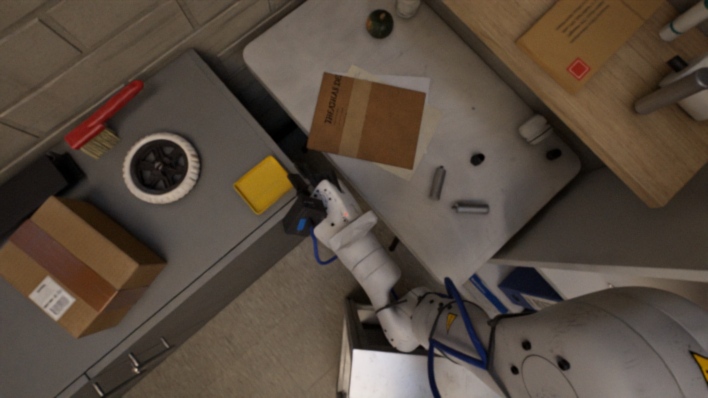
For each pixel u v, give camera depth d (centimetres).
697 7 42.4
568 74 44.6
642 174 44.0
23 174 63.5
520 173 80.6
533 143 78.3
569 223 66.5
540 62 45.5
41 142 67.4
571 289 65.2
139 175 67.8
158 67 72.7
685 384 16.2
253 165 70.5
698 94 41.9
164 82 72.9
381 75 83.3
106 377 72.6
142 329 64.6
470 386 68.5
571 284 65.3
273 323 141.2
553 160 81.4
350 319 98.7
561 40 45.4
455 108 82.8
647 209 50.9
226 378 137.1
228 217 68.5
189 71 73.5
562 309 20.2
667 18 48.0
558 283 65.3
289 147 154.2
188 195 69.0
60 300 55.3
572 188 81.3
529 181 80.3
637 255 43.9
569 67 44.7
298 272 145.0
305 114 81.2
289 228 51.5
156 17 63.1
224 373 137.4
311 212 50.3
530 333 20.6
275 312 142.0
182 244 67.3
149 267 60.6
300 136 155.3
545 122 76.5
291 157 153.4
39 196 62.9
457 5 47.6
